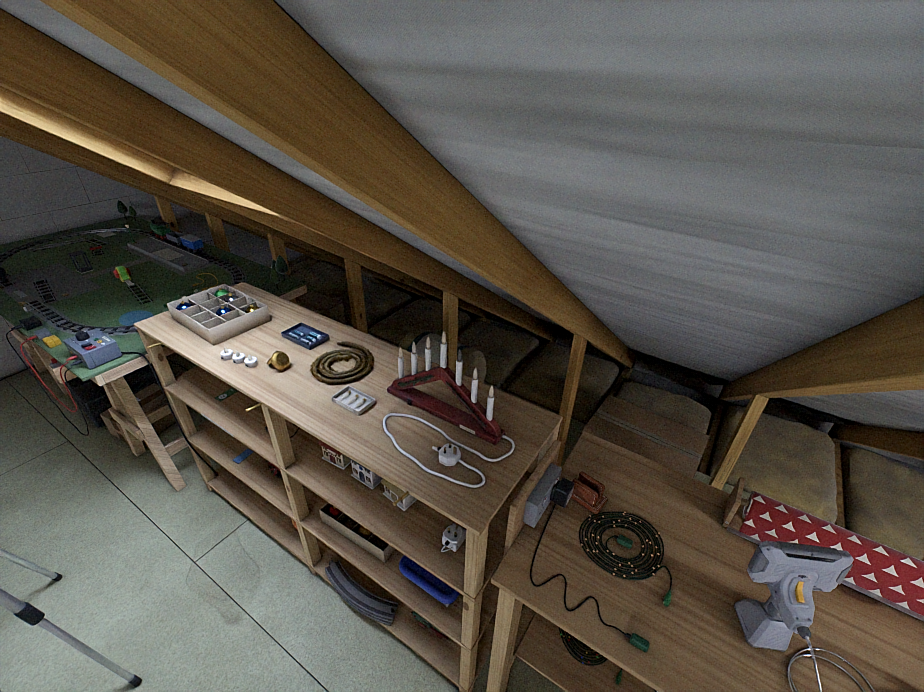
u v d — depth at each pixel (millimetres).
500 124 436
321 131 445
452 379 1180
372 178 522
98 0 281
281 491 1713
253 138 849
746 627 962
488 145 496
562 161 466
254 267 2417
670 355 2191
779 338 948
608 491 1271
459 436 1201
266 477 1766
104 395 2427
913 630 979
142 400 2440
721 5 225
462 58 350
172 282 2242
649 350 2338
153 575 1793
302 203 1155
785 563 853
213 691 1477
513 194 632
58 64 700
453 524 1255
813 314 692
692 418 2571
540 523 1179
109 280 2243
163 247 2560
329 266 4195
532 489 1117
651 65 283
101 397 2418
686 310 988
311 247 2712
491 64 343
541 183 549
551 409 2702
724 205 435
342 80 446
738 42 243
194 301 1715
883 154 289
